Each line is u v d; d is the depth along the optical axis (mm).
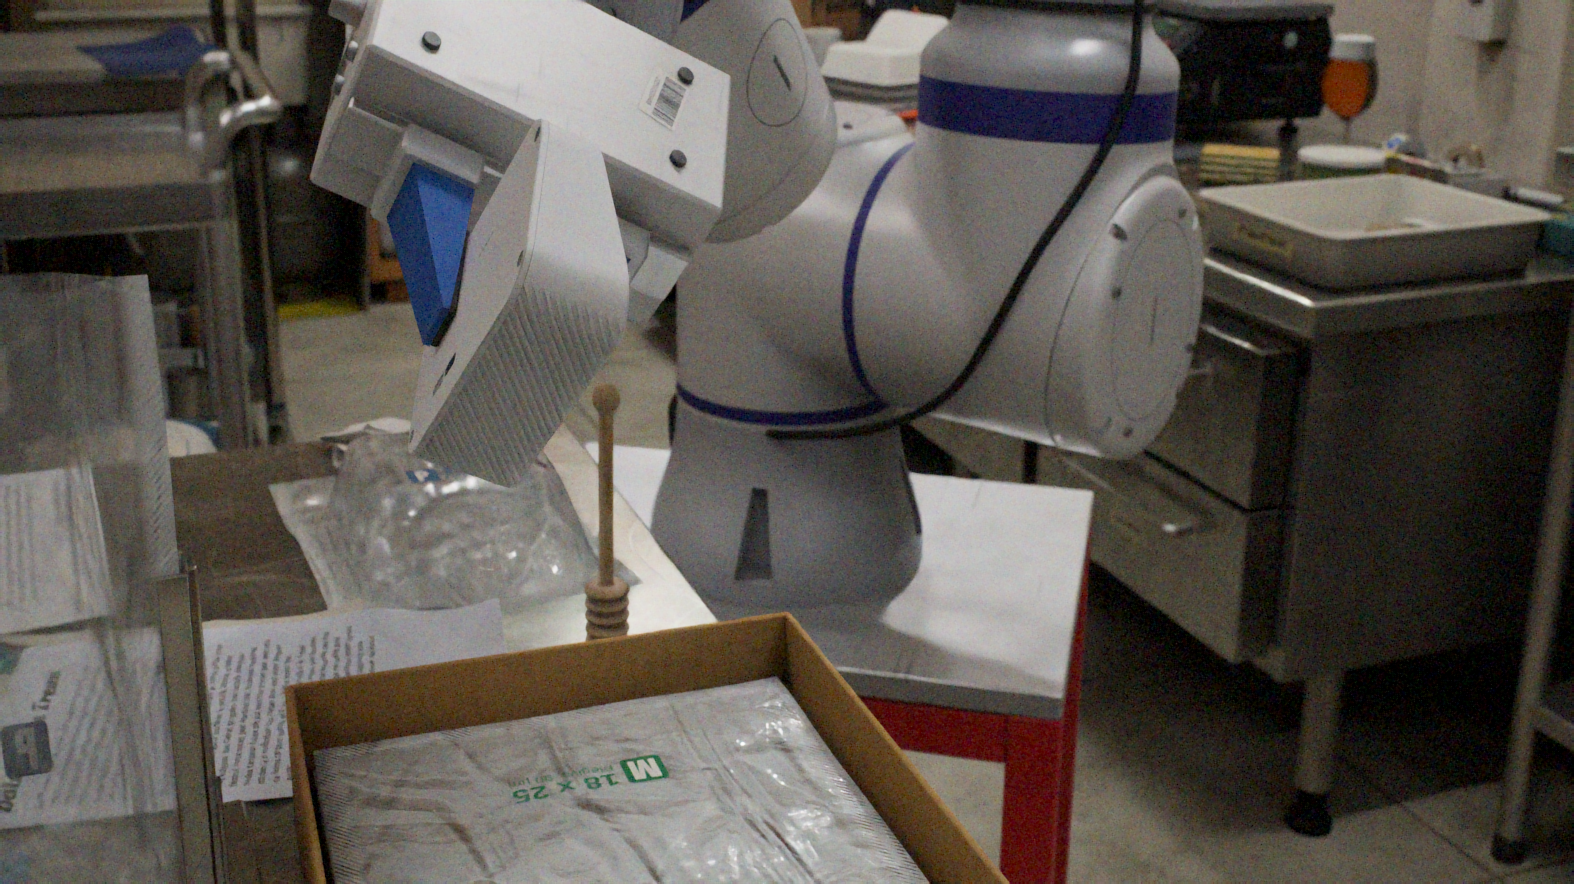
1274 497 2097
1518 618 2296
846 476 1142
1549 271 2171
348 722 619
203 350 2121
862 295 1044
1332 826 2339
